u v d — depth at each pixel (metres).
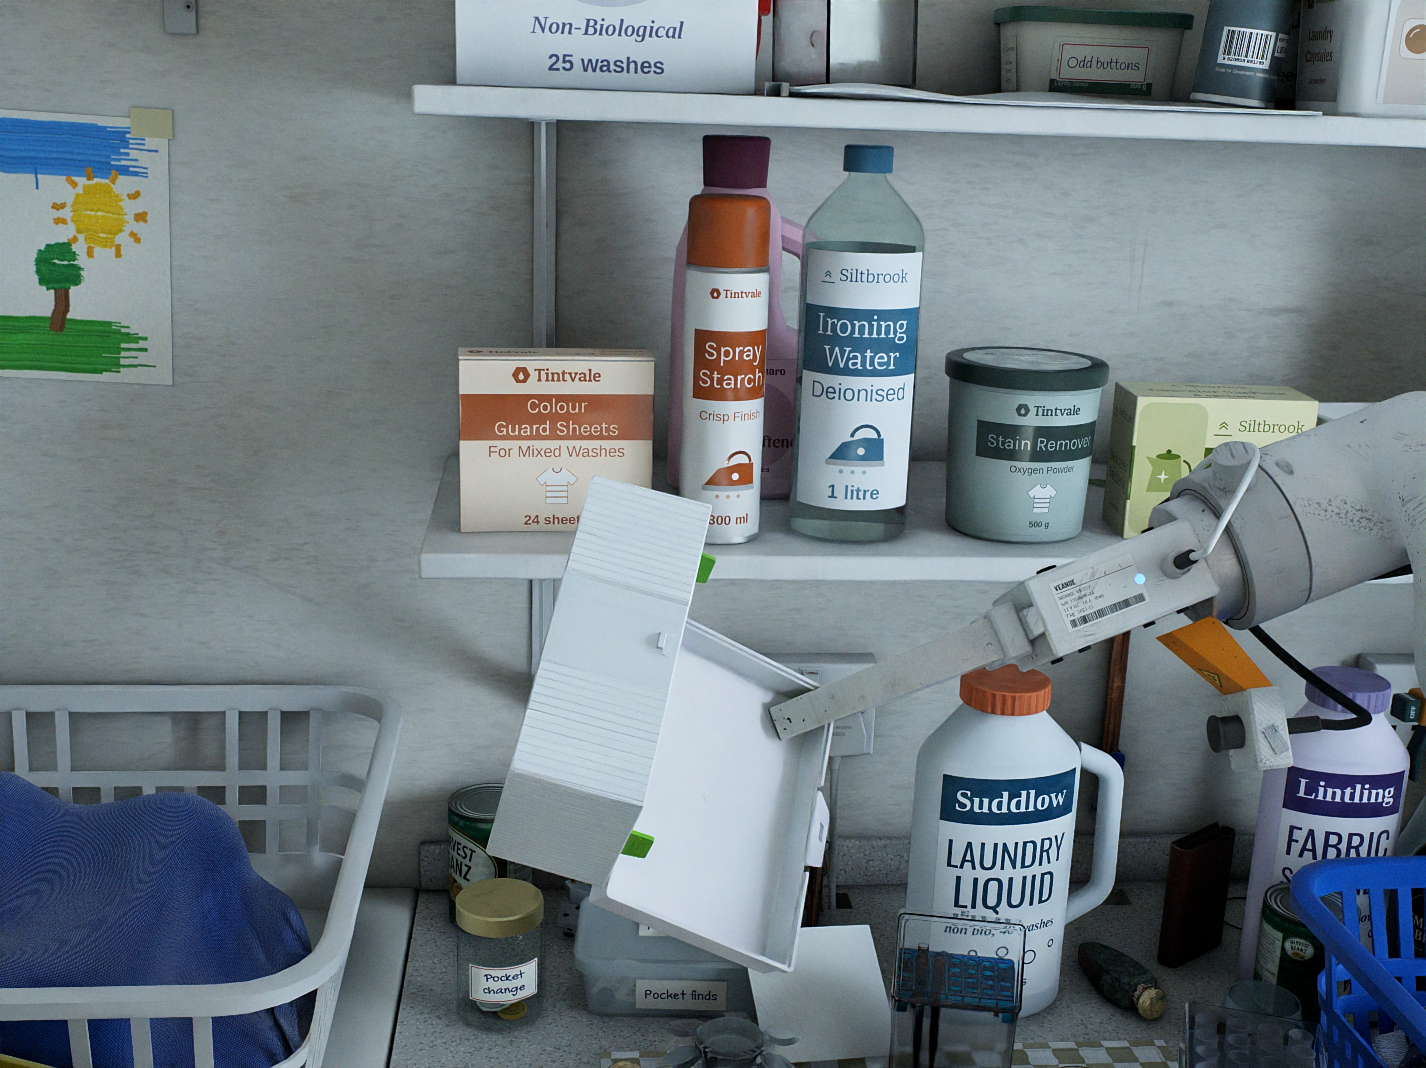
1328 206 1.377
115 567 1.365
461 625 1.406
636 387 1.122
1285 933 1.241
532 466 1.125
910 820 1.496
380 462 1.361
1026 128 1.037
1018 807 1.230
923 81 1.318
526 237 1.323
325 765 1.429
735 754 0.704
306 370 1.335
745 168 1.193
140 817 1.209
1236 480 0.720
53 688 1.366
